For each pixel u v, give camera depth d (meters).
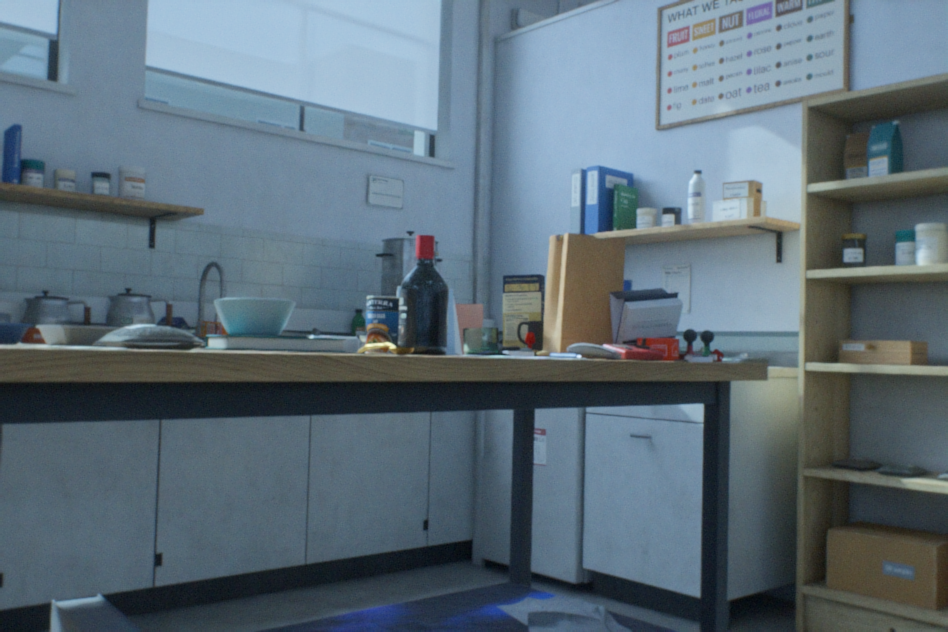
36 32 3.560
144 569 3.129
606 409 3.553
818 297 3.289
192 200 3.889
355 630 2.118
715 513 2.118
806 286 3.236
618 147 4.349
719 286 3.898
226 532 3.326
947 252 2.987
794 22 3.684
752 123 3.817
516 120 4.883
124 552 3.086
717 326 3.896
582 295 2.113
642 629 2.185
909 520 3.249
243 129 4.047
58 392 1.183
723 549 2.125
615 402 1.896
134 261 3.714
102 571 3.038
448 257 4.787
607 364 1.779
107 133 3.661
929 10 3.299
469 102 4.910
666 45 4.154
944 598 2.951
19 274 3.432
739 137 3.860
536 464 3.789
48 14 3.595
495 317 4.932
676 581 3.275
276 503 3.460
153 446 3.156
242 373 1.278
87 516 3.009
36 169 3.316
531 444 2.616
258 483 3.412
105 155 3.655
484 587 2.535
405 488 3.854
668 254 4.104
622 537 3.465
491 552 3.966
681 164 4.074
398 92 4.699
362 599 3.455
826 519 3.304
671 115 4.115
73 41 3.581
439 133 4.883
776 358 3.666
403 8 4.728
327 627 2.135
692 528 3.236
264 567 3.423
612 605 3.465
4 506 2.847
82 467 3.001
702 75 4.001
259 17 4.191
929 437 3.211
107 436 3.055
